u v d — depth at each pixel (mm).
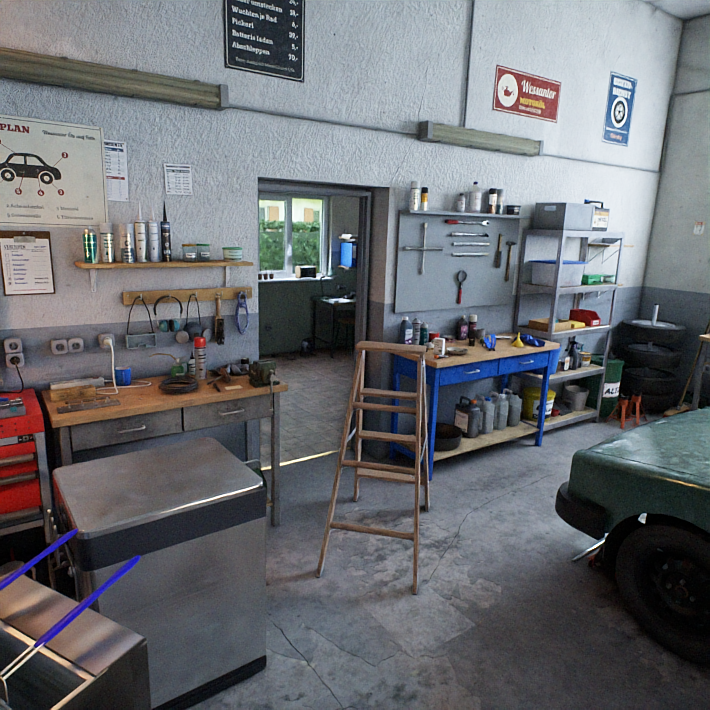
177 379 2998
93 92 2677
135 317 3020
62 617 1275
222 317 3309
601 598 2745
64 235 2743
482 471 4126
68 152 2677
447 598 2707
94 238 2681
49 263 2724
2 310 2662
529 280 4863
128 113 2790
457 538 3230
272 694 2127
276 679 2197
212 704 2074
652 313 5913
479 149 4188
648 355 5386
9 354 2673
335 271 7810
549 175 4717
